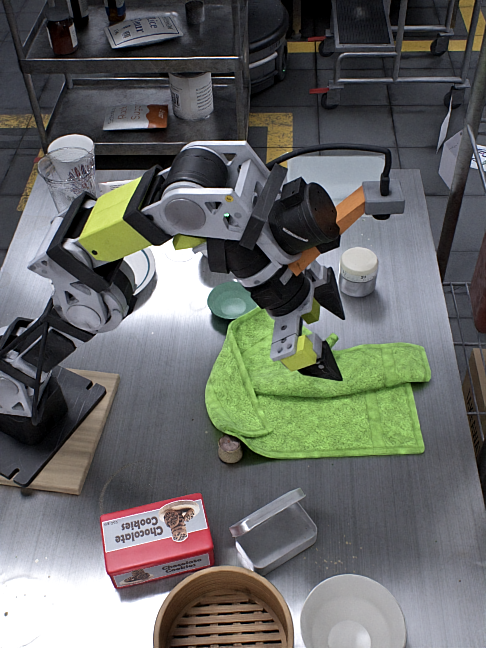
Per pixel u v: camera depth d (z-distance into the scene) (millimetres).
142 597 872
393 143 2860
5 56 3438
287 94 3128
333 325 1154
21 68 2377
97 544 919
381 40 2848
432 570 882
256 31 2965
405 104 3045
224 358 1073
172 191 641
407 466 979
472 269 2372
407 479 966
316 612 824
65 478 967
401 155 2805
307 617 806
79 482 962
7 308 1203
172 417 1046
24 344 895
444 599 858
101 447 1016
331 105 3016
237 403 1043
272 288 714
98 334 1158
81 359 1124
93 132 2676
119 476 984
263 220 638
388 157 647
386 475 971
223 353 1078
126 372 1104
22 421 951
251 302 1179
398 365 1069
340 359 1093
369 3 3067
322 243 688
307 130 2940
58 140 1356
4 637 846
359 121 2971
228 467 987
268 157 2825
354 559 895
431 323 1150
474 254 2420
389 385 1054
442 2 3664
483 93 1159
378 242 1281
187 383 1086
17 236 1325
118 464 996
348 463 985
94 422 1026
